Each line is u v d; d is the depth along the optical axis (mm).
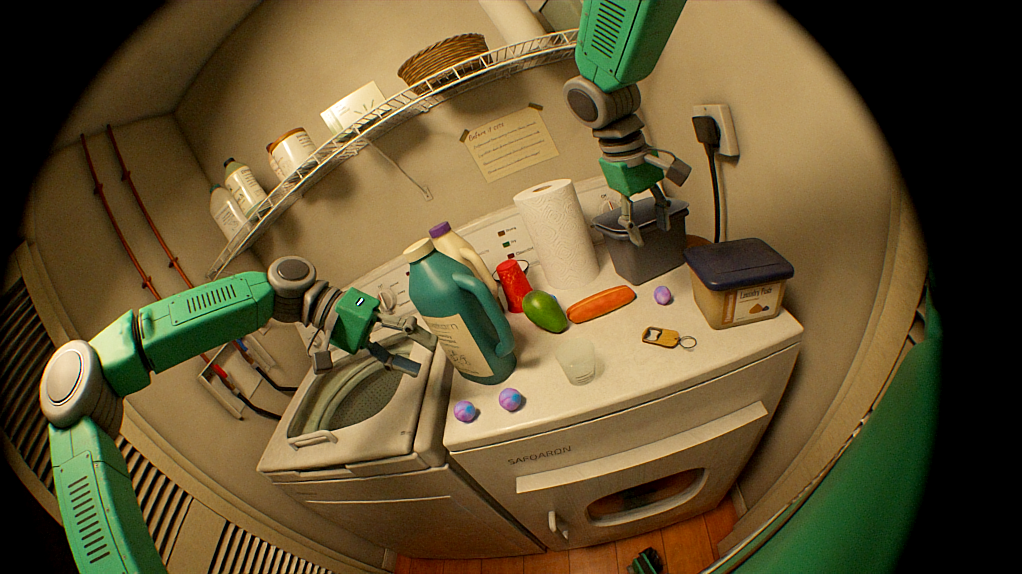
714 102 281
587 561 919
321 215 926
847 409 149
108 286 372
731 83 196
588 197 689
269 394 979
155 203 517
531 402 461
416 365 436
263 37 367
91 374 107
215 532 504
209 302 247
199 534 455
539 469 521
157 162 475
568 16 301
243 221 751
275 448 741
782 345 284
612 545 918
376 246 1016
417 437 522
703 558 675
